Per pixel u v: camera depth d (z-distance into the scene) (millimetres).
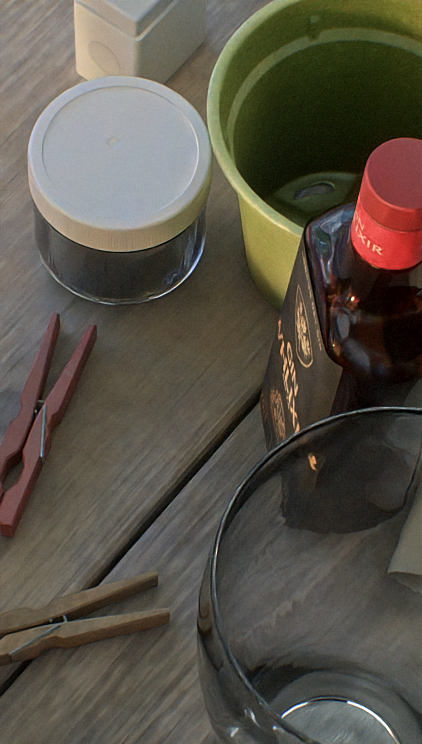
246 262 662
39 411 636
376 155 474
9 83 688
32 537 619
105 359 645
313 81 633
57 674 600
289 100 635
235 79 601
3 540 618
